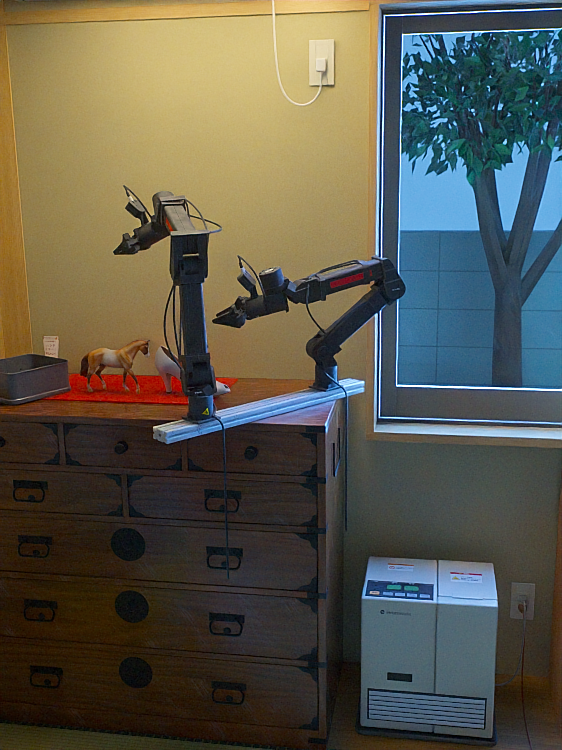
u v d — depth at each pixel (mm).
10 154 2757
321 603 2433
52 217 2789
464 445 2741
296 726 2539
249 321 2762
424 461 2774
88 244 2790
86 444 2439
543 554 2781
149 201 2725
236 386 2696
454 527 2809
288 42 2547
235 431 2357
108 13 2605
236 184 2668
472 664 2511
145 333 2828
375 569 2683
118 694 2614
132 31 2613
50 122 2718
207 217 2707
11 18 2656
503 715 2688
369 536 2864
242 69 2586
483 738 2579
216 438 2371
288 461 2352
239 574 2455
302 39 2539
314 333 2736
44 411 2467
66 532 2515
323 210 2643
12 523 2537
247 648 2506
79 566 2534
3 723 2687
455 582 2596
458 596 2505
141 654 2568
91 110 2688
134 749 2562
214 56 2591
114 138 2697
